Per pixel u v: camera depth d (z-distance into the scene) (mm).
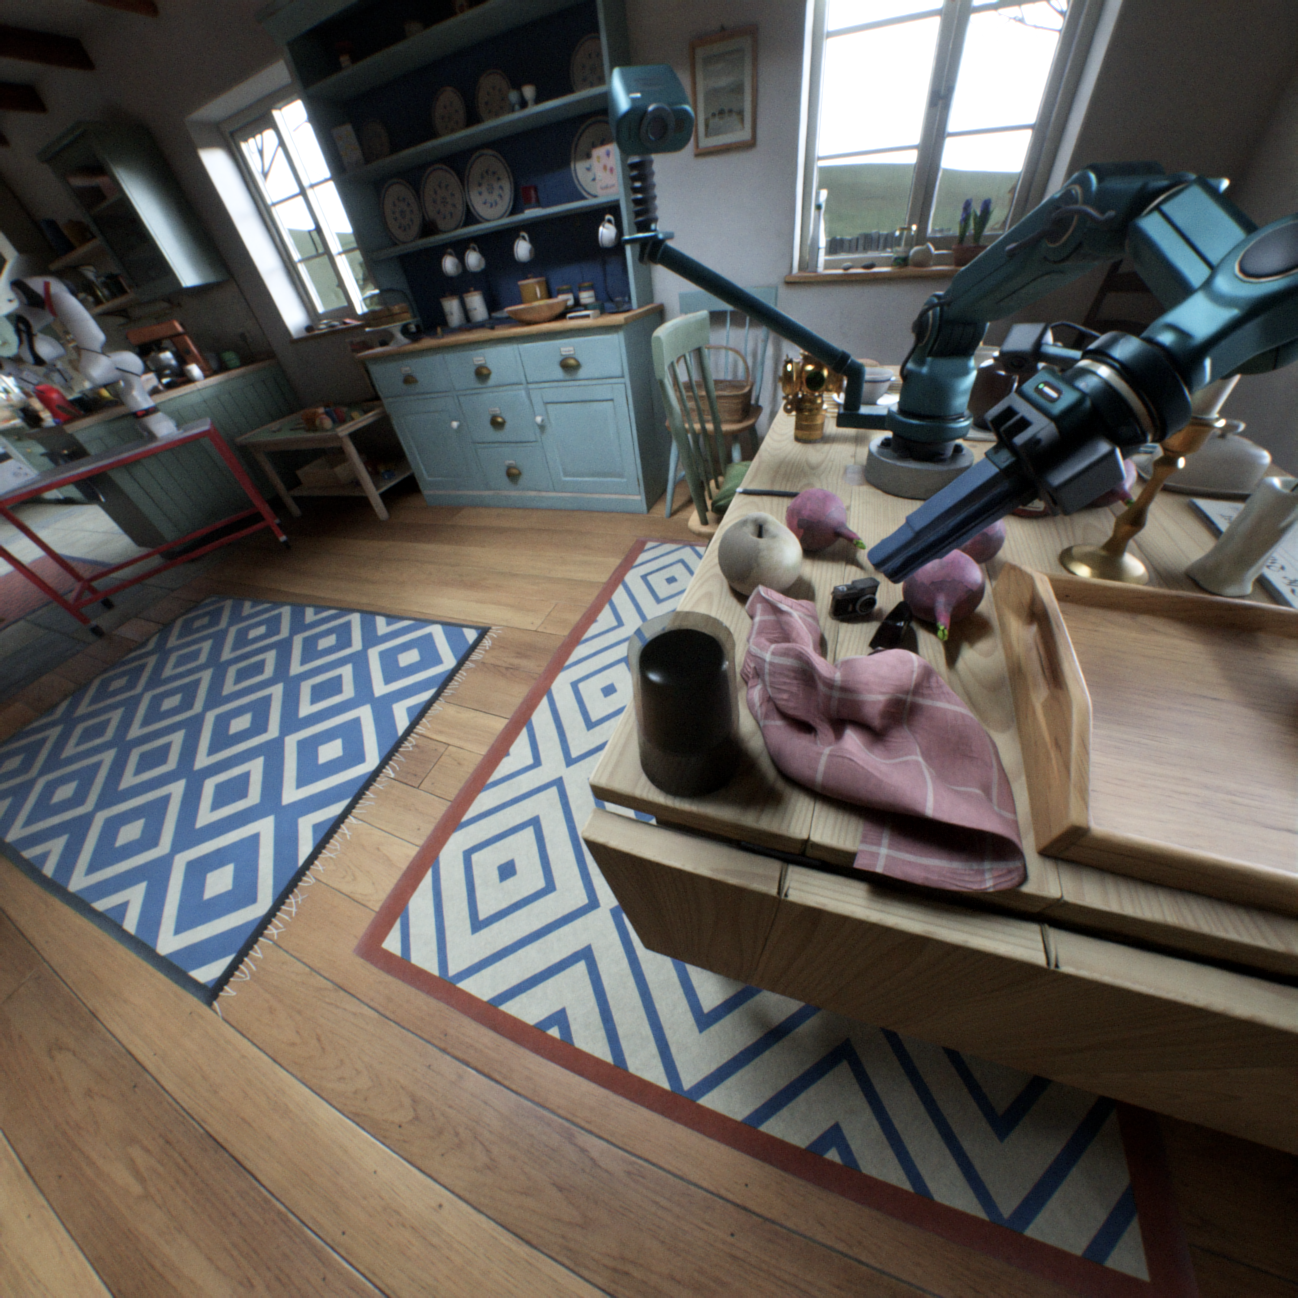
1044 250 321
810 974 438
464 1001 871
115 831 1243
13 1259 620
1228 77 1012
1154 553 476
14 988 939
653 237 528
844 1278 561
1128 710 325
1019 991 294
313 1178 686
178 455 2459
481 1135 718
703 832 372
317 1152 711
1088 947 254
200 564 2643
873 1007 463
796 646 337
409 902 1027
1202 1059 280
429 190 1855
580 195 1726
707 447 1293
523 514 2459
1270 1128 352
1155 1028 266
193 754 1446
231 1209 660
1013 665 366
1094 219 264
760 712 354
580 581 1915
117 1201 670
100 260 2685
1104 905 243
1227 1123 383
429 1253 616
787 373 715
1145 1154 597
